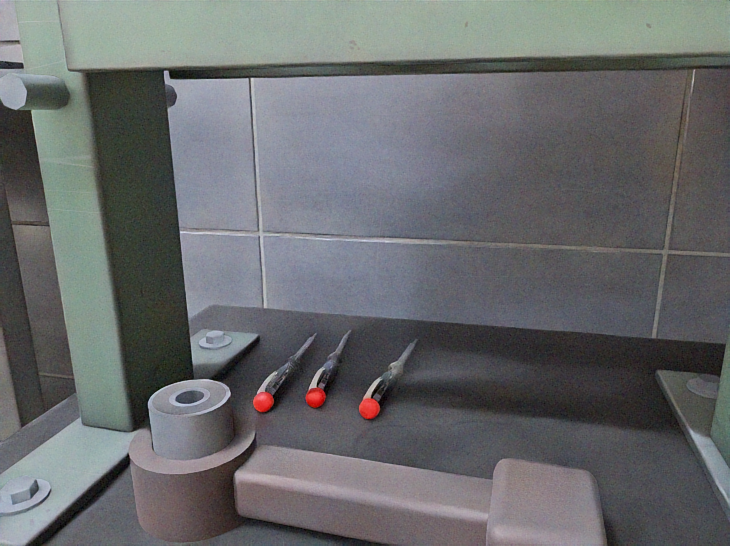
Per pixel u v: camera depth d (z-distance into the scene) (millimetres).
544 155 553
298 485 285
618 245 560
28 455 354
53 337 757
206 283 680
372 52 263
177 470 285
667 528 300
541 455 364
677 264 552
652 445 373
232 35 276
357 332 564
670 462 356
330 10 262
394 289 627
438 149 575
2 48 661
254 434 316
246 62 278
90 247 345
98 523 307
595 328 586
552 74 533
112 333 358
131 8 284
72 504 312
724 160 519
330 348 527
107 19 289
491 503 267
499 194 573
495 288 600
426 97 565
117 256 351
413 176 589
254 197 636
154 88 378
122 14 286
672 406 413
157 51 287
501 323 608
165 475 283
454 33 253
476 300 608
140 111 365
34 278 739
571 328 592
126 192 356
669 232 547
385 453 367
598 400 431
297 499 286
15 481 315
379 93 574
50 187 340
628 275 565
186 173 648
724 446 341
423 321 591
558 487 270
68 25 295
